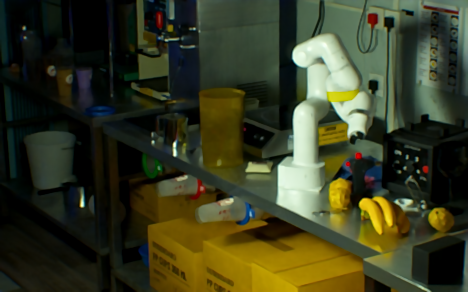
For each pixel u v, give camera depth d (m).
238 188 3.728
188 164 3.982
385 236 3.271
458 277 2.977
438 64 4.028
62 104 4.811
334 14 4.481
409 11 4.109
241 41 4.395
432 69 4.059
